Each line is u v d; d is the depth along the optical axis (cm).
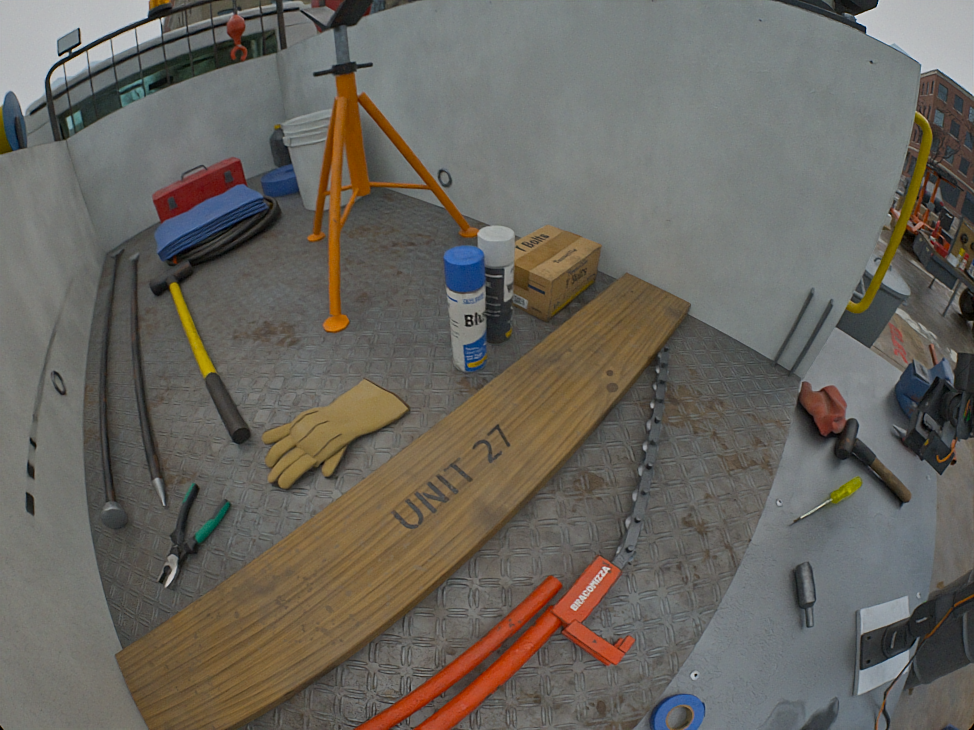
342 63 66.7
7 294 35.7
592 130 78.0
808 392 67.5
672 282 84.6
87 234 111.6
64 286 72.9
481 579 44.7
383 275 98.7
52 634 13.6
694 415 63.4
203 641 30.5
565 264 80.4
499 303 70.9
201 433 60.6
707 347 76.5
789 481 56.6
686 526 48.2
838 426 59.3
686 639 35.6
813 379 75.4
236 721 23.1
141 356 76.8
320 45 128.2
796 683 28.3
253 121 174.6
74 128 89.6
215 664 28.5
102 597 31.1
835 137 41.0
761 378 69.1
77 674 12.7
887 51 22.7
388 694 32.3
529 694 32.7
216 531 46.6
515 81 83.5
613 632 38.1
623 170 78.5
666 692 33.9
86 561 33.1
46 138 80.5
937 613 15.3
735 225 66.0
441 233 115.8
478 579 44.7
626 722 28.3
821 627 34.0
